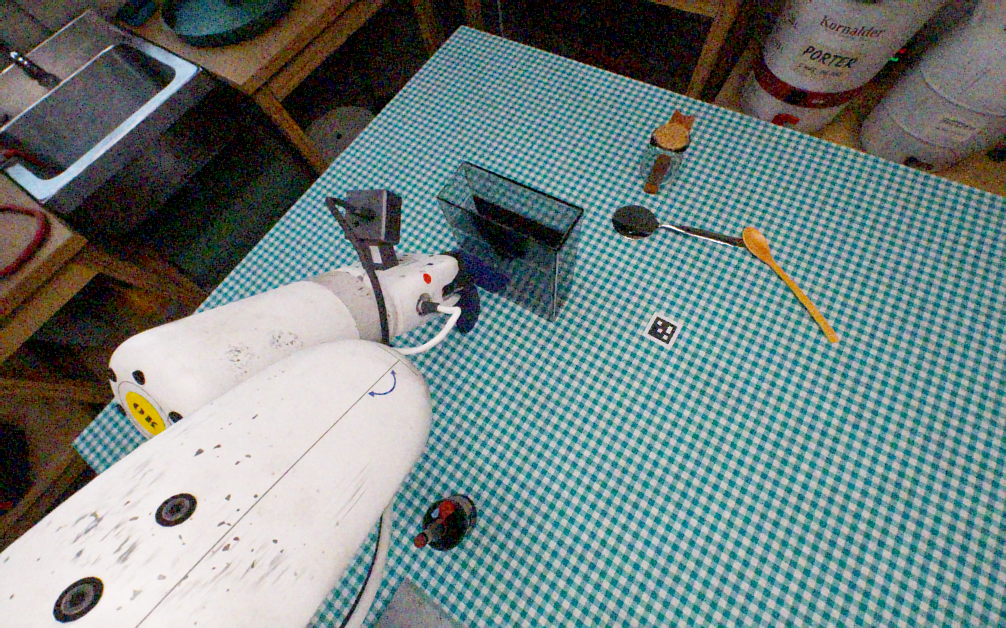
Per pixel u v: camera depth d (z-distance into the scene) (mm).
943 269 593
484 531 527
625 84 811
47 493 1045
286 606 97
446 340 638
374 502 126
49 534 87
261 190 1212
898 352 555
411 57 1981
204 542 92
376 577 164
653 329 607
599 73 831
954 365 541
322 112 1711
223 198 1217
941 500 484
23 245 767
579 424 566
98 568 83
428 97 862
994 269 584
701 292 621
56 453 1018
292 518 105
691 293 622
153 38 994
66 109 993
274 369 139
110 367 167
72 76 975
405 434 149
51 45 971
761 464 521
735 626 460
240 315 192
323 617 510
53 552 84
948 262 596
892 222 630
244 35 935
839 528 485
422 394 169
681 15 1455
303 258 733
